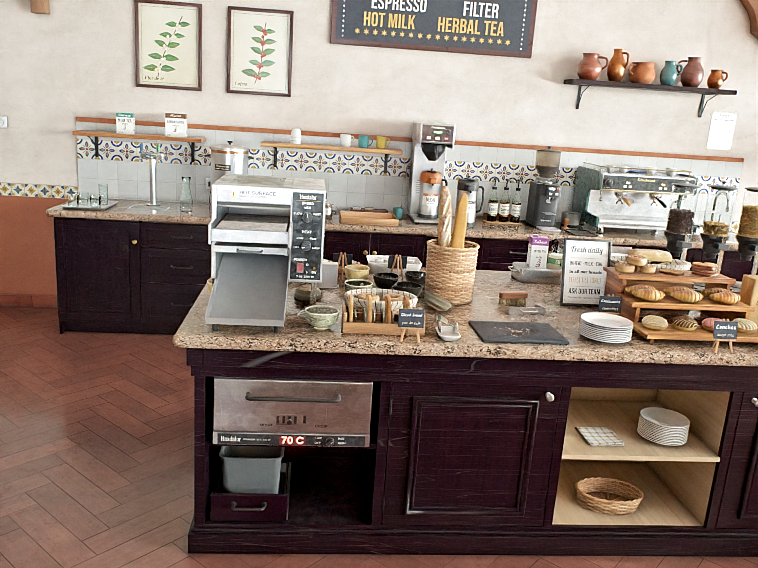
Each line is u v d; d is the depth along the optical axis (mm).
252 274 2857
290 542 2775
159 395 4172
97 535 2827
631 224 5316
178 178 5504
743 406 2811
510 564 2816
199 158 5478
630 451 2866
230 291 2752
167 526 2916
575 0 5423
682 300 2938
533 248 3631
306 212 2742
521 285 3555
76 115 5338
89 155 5407
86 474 3268
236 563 2713
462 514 2813
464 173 5675
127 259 4983
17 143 5354
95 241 4934
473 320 2900
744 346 2790
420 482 2779
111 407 3973
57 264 4950
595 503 2999
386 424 2706
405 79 5467
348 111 5493
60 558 2675
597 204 5522
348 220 5043
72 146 5392
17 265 5583
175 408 4014
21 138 5348
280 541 2771
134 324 5191
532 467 2803
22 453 3416
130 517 2961
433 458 2757
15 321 5301
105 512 2984
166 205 5344
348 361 2602
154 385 4309
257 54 5331
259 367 2581
